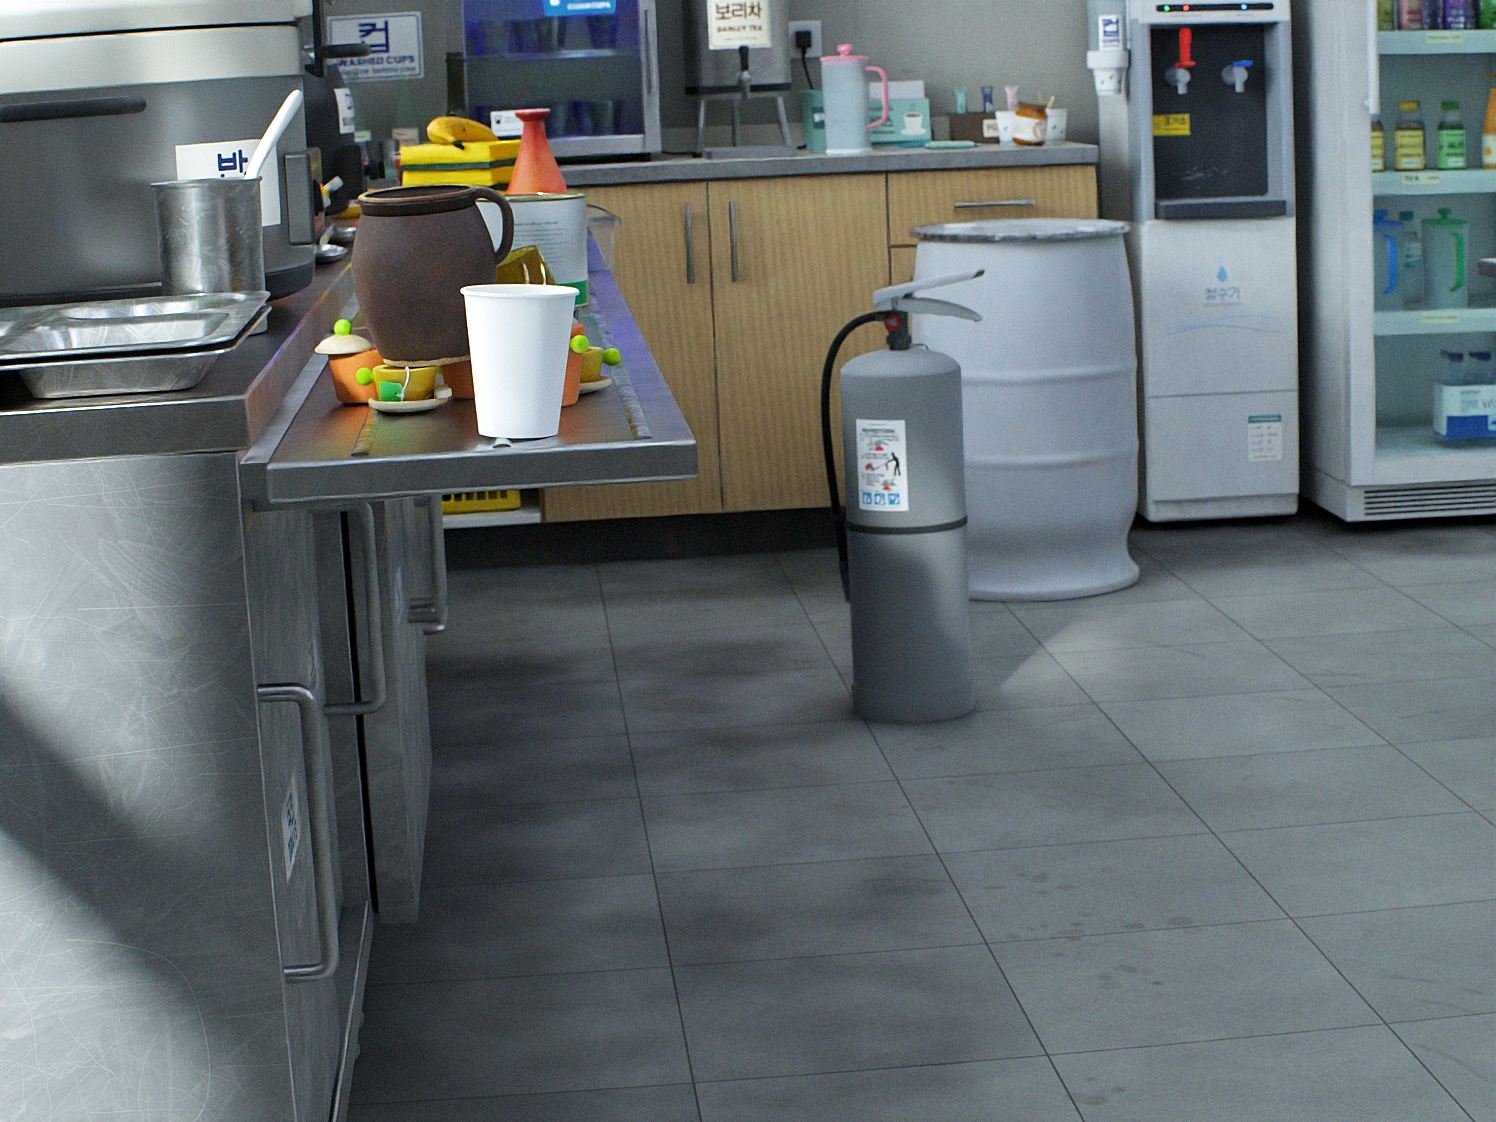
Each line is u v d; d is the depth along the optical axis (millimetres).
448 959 3421
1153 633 5126
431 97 6304
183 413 1957
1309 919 3426
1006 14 6398
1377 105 5748
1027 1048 3033
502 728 4609
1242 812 3919
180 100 2471
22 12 2414
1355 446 5957
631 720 4628
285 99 2586
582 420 2125
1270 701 4564
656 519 6092
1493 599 5293
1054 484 5419
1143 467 6173
